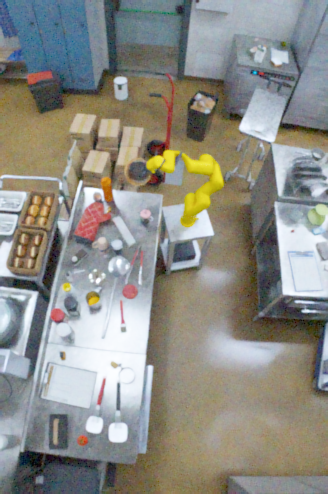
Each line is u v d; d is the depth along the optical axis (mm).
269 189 2791
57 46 3635
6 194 2294
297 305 2321
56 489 1744
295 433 2511
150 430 2478
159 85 4502
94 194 2391
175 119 4164
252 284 3141
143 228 2334
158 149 3656
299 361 2809
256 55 3386
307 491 1758
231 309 3010
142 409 1876
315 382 2656
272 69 3428
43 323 2210
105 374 1854
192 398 2619
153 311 2957
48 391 1776
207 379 2701
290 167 2680
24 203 2326
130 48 4291
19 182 3542
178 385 2664
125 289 2096
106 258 2206
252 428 2522
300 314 2771
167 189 3609
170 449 2416
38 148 3798
